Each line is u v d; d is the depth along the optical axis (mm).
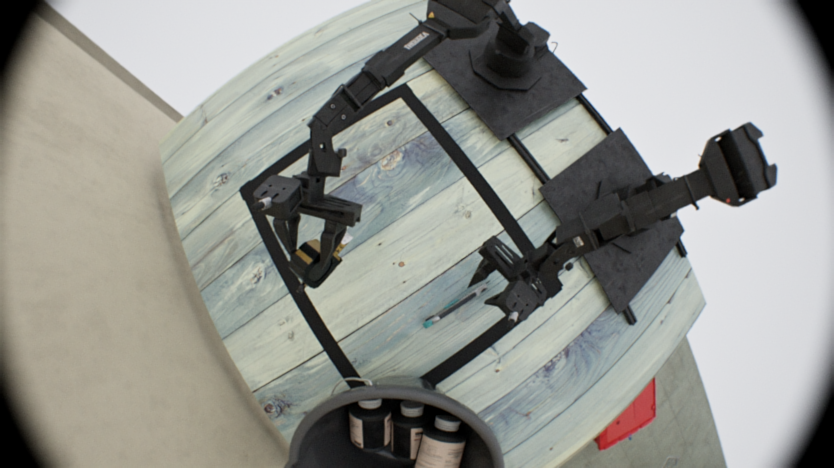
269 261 631
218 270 627
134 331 385
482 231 641
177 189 670
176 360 460
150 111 811
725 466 1002
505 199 654
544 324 601
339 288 620
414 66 725
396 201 654
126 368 316
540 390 572
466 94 677
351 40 750
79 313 266
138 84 757
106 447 186
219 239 642
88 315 285
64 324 225
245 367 584
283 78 728
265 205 277
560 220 620
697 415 1143
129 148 610
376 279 624
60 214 288
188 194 666
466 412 349
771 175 179
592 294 611
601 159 646
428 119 692
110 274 386
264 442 537
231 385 585
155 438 281
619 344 586
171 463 274
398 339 600
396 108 699
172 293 574
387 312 611
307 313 610
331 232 390
